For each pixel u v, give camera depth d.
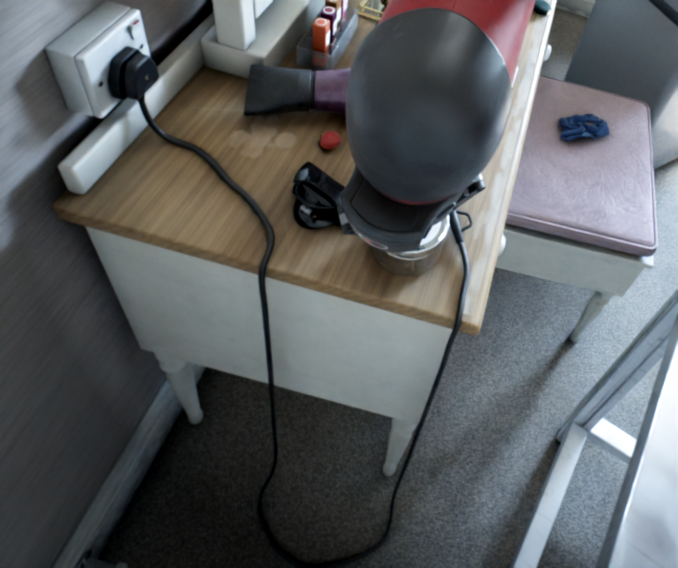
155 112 0.712
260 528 1.057
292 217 0.668
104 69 0.600
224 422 1.156
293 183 0.699
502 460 1.227
